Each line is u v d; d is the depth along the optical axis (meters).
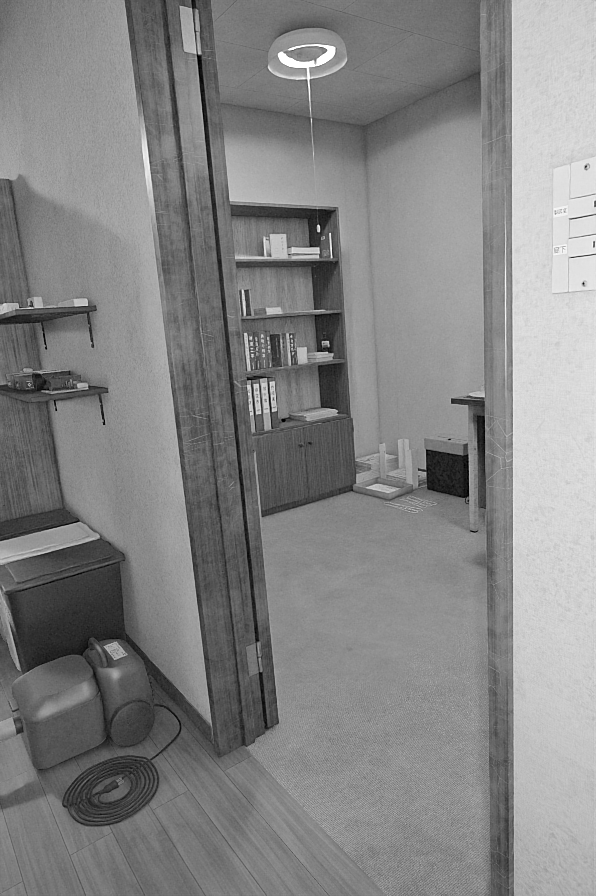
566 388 0.638
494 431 0.709
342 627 2.296
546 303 0.639
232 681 1.643
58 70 1.743
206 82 1.390
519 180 0.639
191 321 1.441
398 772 1.547
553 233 0.611
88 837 1.422
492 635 0.769
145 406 1.662
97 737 1.686
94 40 1.491
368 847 1.335
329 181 4.038
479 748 1.608
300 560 2.974
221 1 2.427
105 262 1.714
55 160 1.918
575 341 0.620
